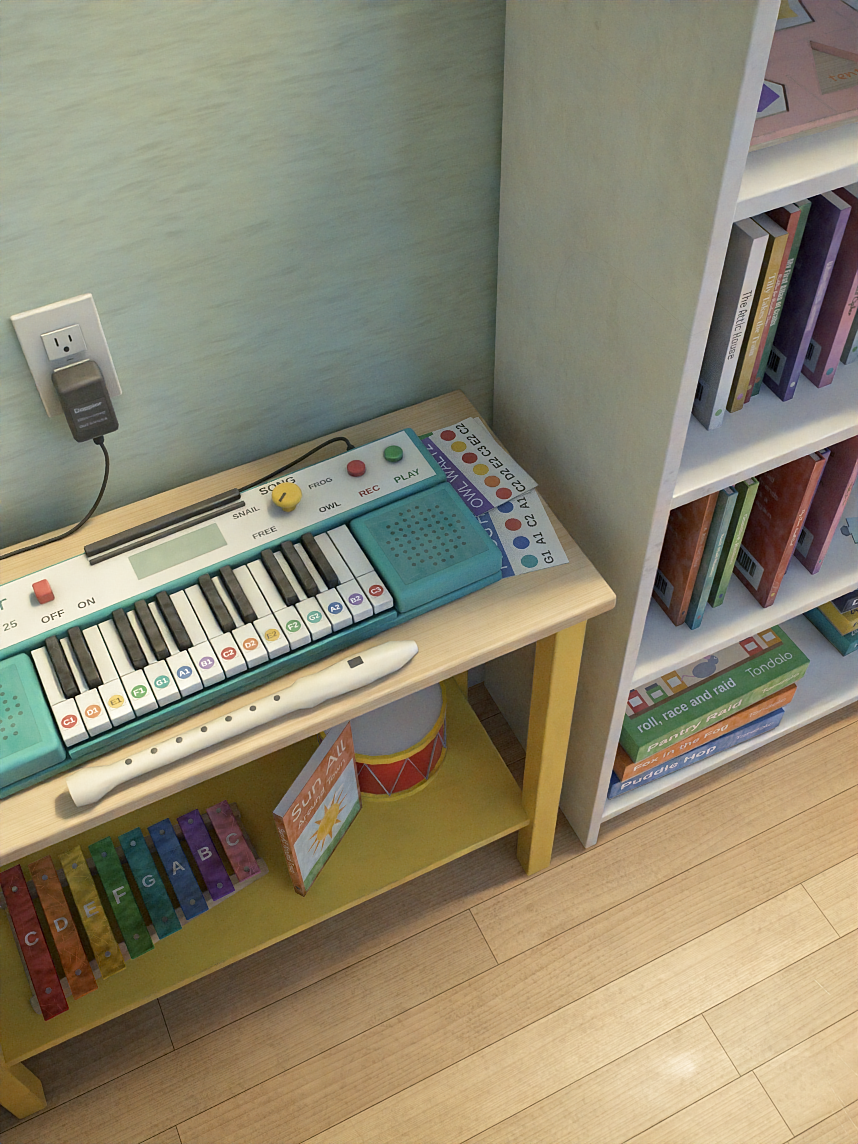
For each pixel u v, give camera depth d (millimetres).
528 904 1487
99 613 973
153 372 1040
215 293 1008
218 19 836
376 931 1469
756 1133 1305
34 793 917
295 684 948
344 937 1465
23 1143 1319
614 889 1497
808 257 962
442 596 1014
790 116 808
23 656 951
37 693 927
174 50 838
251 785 1434
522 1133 1312
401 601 986
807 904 1476
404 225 1048
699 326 834
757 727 1527
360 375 1160
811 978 1416
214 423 1118
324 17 871
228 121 897
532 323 1083
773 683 1454
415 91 952
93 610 973
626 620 1132
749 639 1485
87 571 1001
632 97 795
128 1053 1380
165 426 1093
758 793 1579
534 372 1120
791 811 1561
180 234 950
